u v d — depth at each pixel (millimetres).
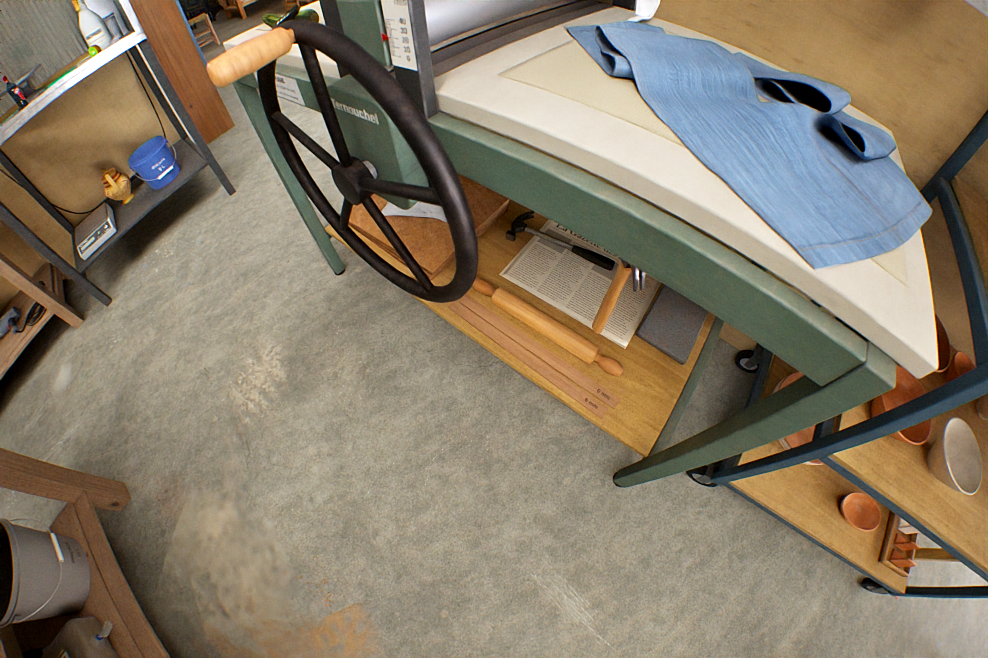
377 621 737
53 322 1188
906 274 239
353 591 775
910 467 415
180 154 1490
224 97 2293
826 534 642
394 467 957
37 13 599
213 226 1474
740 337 1098
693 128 328
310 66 299
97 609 492
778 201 275
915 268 245
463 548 848
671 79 372
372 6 286
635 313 949
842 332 237
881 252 247
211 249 1395
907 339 204
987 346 215
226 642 652
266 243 1400
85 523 608
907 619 583
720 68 379
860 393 239
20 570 339
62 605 418
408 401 1059
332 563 810
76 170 1181
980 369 216
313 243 1391
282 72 494
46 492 542
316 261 1341
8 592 343
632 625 729
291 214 1488
